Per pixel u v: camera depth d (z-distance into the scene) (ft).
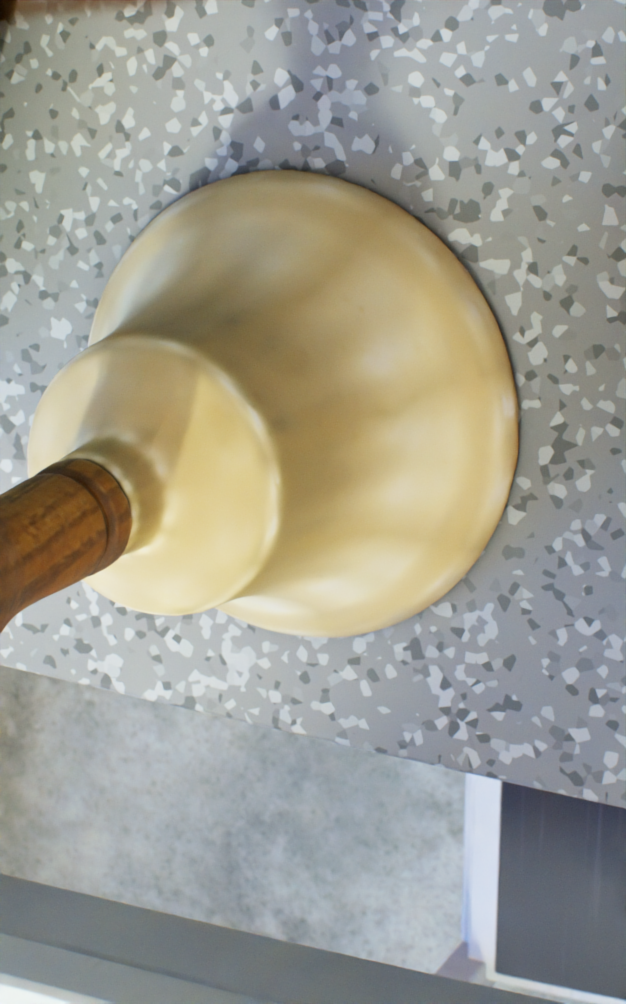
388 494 1.088
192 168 1.174
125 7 1.167
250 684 1.243
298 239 1.106
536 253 1.094
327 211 1.113
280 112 1.140
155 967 1.260
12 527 0.897
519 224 1.094
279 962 1.264
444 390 1.095
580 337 1.094
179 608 1.040
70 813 5.141
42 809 5.178
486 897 4.080
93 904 1.340
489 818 4.032
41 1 1.189
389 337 1.084
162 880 5.063
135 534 0.979
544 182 1.082
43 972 1.244
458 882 4.682
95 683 1.296
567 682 1.148
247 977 1.246
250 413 0.999
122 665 1.283
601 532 1.117
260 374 1.019
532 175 1.084
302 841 4.846
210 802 4.938
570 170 1.074
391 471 1.083
